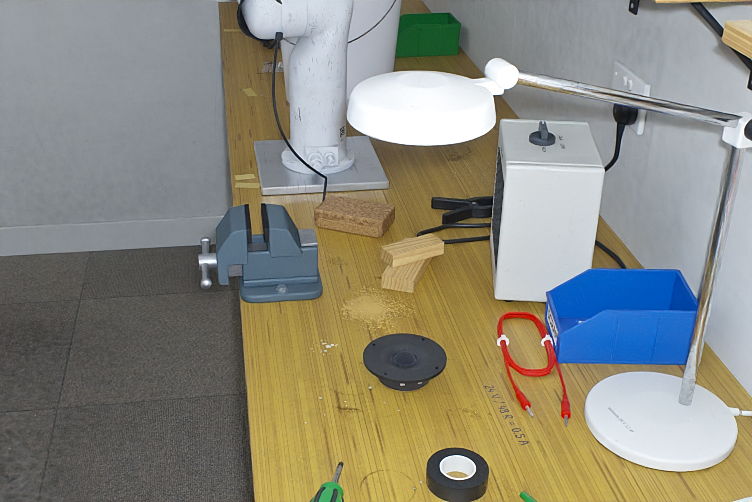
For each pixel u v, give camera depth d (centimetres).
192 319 263.1
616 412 104.1
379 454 100.6
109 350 249.2
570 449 101.8
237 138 178.1
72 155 282.4
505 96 199.6
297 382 111.5
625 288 122.1
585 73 155.4
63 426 221.8
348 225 144.2
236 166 166.6
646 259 136.7
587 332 113.7
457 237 144.4
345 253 139.4
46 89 272.2
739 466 99.9
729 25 78.5
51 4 261.7
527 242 122.4
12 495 201.5
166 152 286.4
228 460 212.4
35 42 265.7
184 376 239.8
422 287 131.2
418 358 111.2
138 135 282.6
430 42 224.4
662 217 131.0
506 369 113.5
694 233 122.2
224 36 237.6
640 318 112.8
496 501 94.7
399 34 232.1
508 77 77.7
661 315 112.4
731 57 111.0
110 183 288.2
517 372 114.0
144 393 233.3
